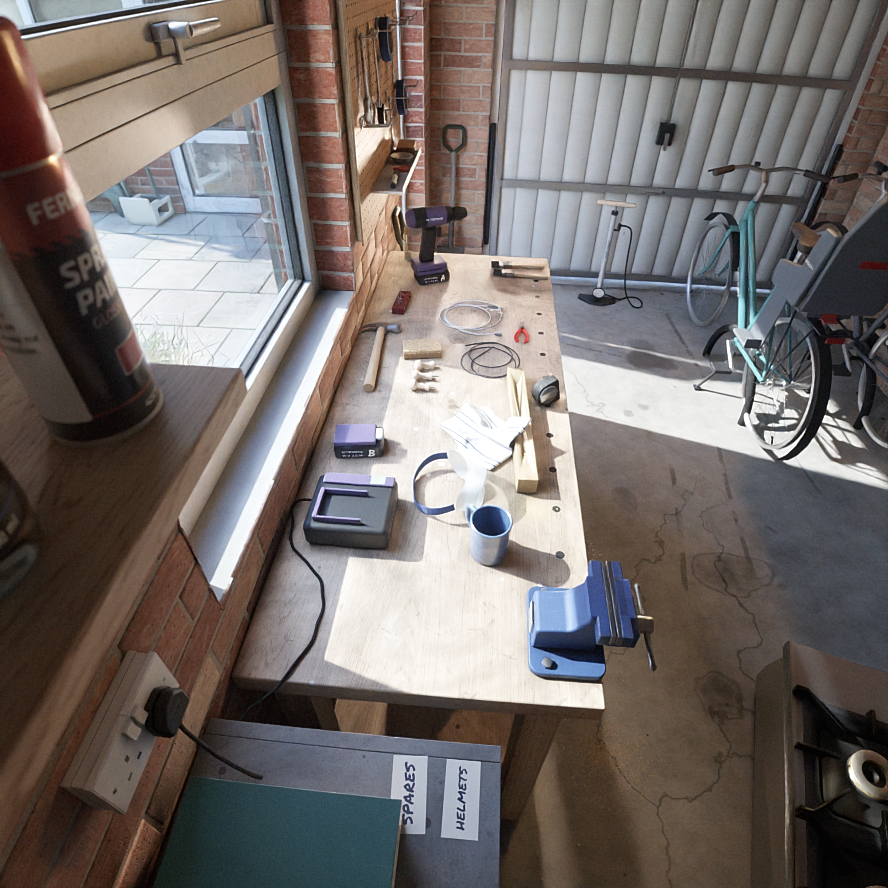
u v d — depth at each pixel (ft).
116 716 1.863
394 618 3.252
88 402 0.958
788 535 7.401
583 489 7.978
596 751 5.367
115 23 2.281
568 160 11.217
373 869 2.098
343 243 5.092
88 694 1.842
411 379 5.011
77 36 2.073
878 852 3.934
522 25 9.732
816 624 6.410
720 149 10.824
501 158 11.229
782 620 6.449
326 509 3.606
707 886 4.547
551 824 4.898
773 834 4.348
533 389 4.696
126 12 2.428
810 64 9.734
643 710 5.667
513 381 4.772
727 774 5.210
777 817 4.376
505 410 4.706
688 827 4.880
